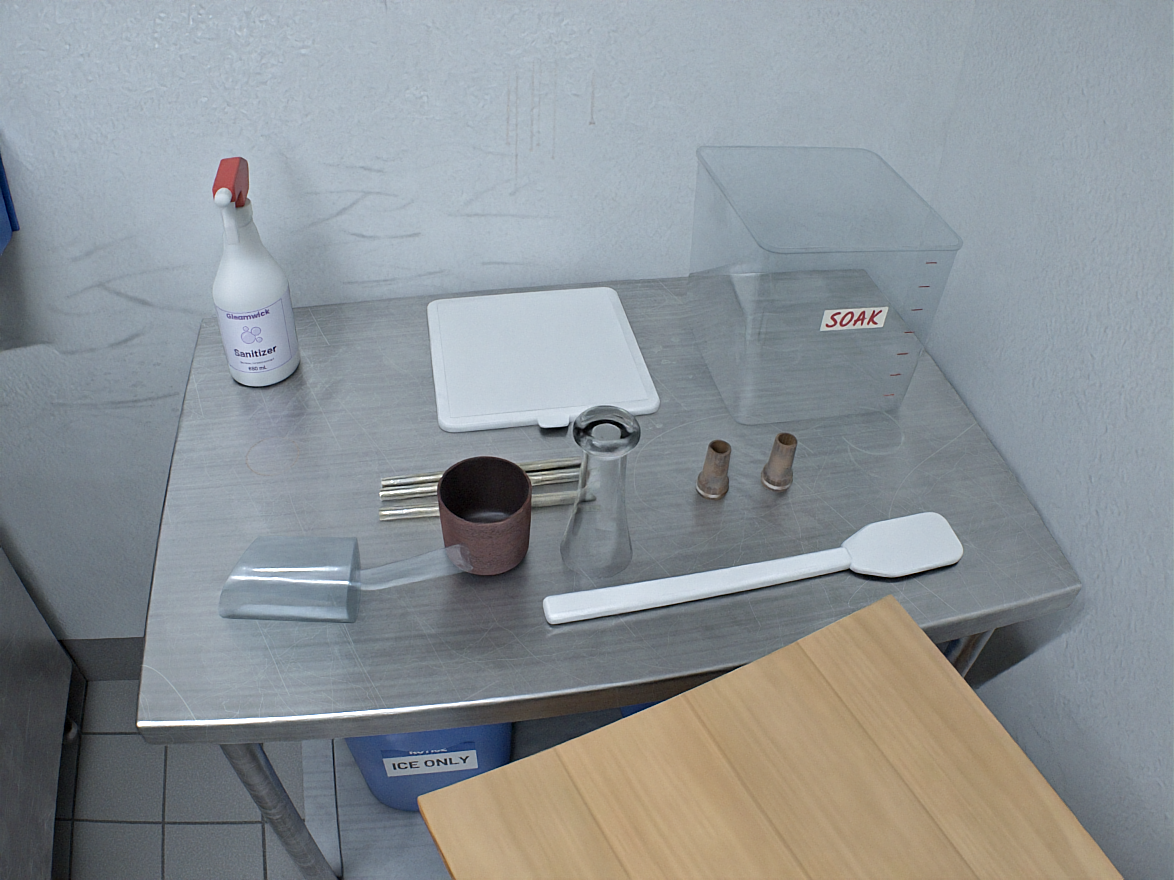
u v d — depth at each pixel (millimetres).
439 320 1083
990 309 1108
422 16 922
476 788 606
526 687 721
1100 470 908
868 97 1090
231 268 904
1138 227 800
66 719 1450
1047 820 577
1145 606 830
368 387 999
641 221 1160
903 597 804
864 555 829
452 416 953
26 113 867
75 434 1191
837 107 1093
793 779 618
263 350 958
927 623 781
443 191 1076
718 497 891
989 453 962
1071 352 946
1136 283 817
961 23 1031
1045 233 967
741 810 599
